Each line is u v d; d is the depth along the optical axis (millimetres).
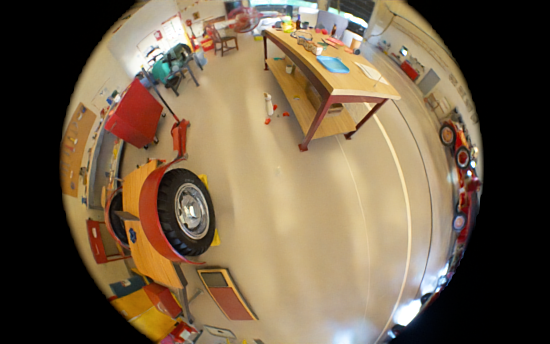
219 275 792
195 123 1410
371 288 683
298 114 1142
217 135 1339
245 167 1223
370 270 806
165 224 439
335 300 715
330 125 1106
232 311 637
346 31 1262
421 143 1336
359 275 808
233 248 989
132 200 582
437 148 1325
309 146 1281
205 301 716
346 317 527
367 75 498
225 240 1012
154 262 443
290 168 1215
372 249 904
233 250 982
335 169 1204
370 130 1358
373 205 1069
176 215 555
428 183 1063
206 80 1711
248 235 1032
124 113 597
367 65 569
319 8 2654
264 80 1620
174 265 488
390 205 1046
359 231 995
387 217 1005
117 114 487
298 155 1253
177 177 661
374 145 1289
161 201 481
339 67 496
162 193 507
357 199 1102
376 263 826
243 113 1422
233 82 1632
